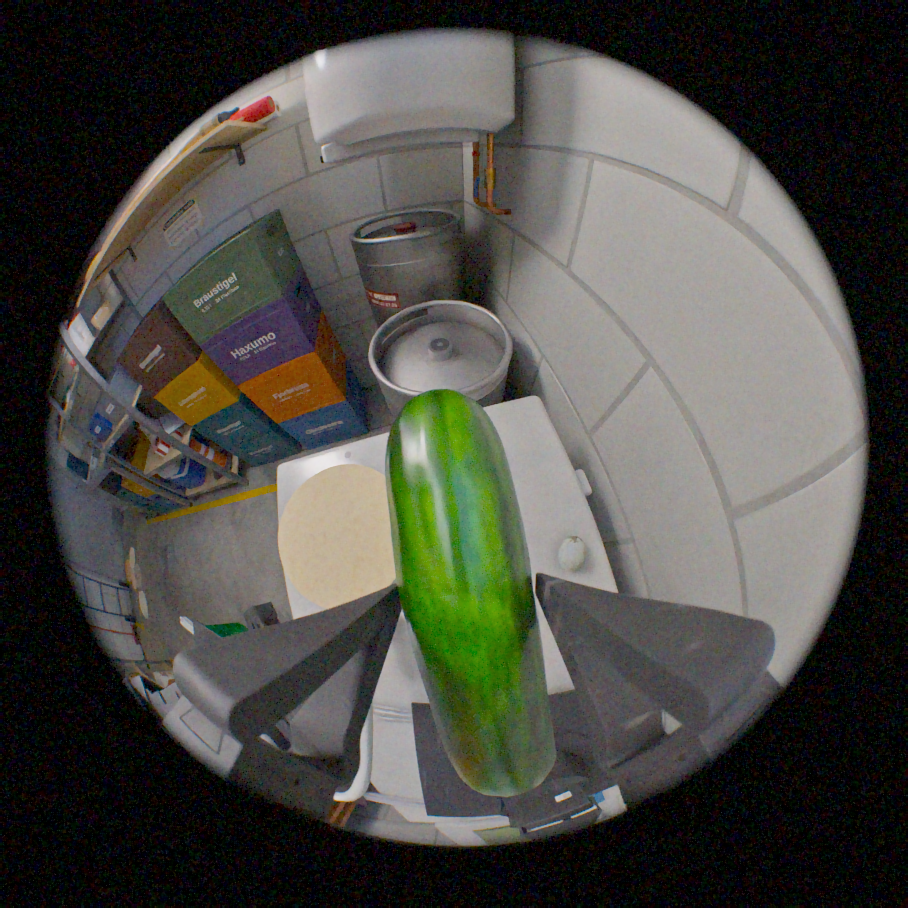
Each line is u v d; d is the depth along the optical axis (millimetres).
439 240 611
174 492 1049
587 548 325
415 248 588
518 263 559
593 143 147
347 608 56
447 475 71
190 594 871
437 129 209
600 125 105
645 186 140
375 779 122
